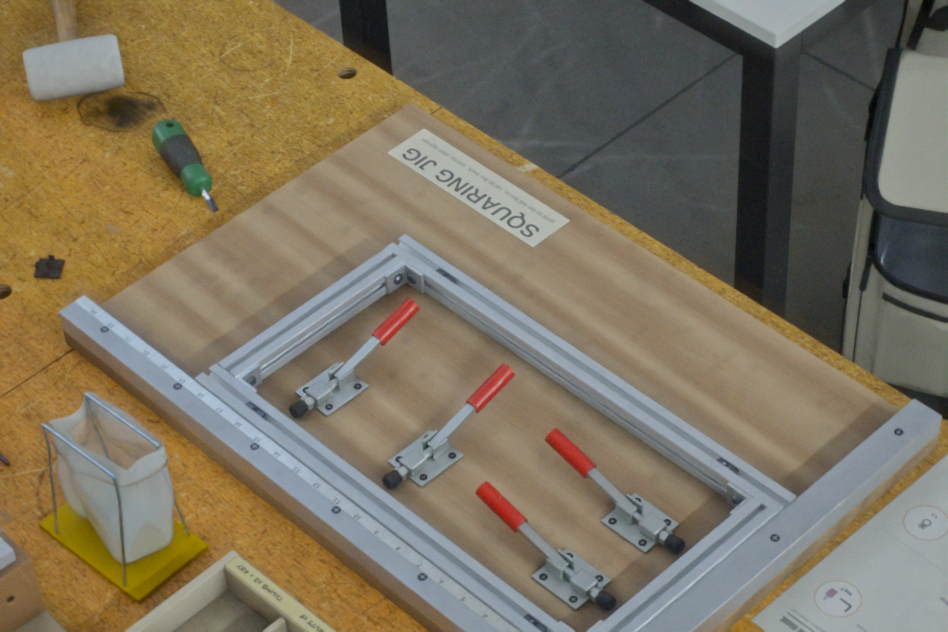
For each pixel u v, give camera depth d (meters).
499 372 2.076
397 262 2.201
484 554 1.981
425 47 3.955
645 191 3.675
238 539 2.029
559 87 3.864
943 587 1.956
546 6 4.019
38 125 2.435
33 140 2.419
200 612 1.967
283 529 2.035
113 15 2.562
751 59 2.749
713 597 1.910
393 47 3.959
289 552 2.016
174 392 2.100
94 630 1.966
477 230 2.265
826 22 2.761
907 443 2.017
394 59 3.936
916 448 2.033
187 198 2.344
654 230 3.612
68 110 2.450
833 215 3.617
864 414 2.073
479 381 2.123
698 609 1.902
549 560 1.953
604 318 2.172
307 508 1.998
